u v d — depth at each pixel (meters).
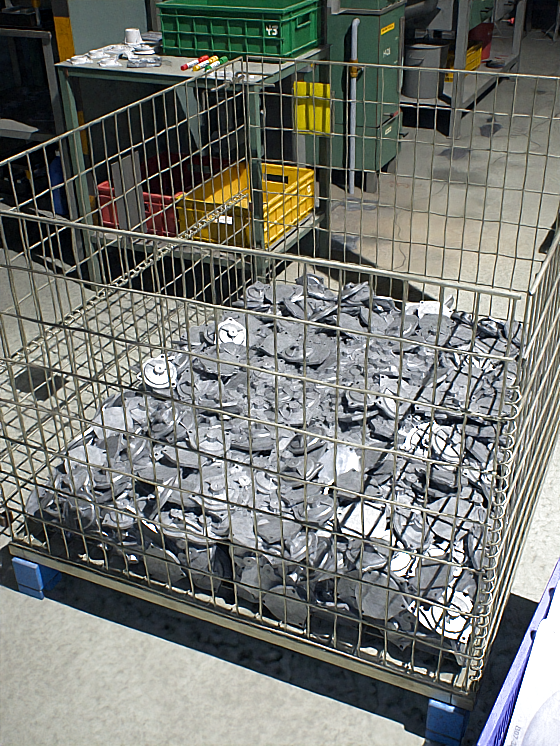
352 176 3.949
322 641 1.588
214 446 1.770
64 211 3.270
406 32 5.820
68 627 1.793
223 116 3.660
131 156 1.979
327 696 1.632
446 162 4.354
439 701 1.505
